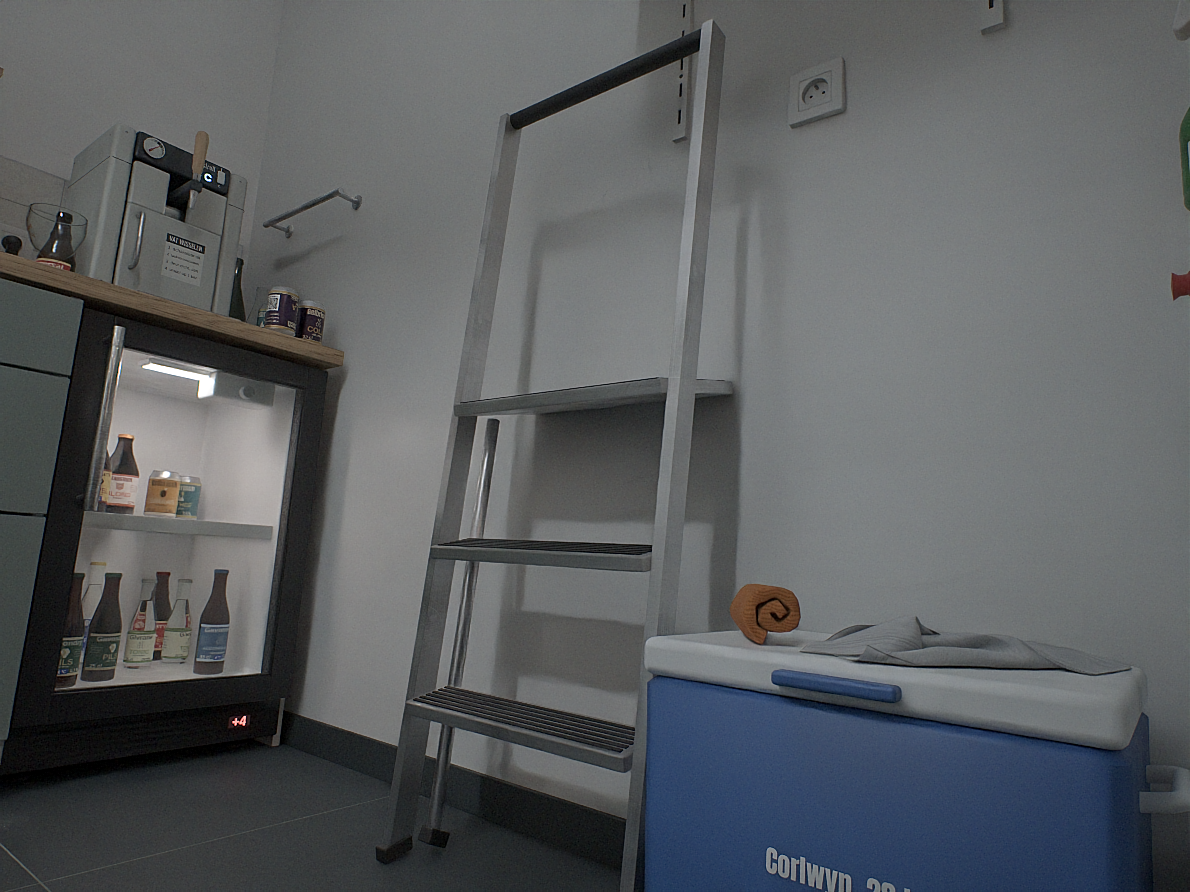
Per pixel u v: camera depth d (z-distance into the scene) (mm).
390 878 1018
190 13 2105
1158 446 789
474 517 1210
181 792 1313
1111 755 488
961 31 991
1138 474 796
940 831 534
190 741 1491
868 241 1024
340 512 1697
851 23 1094
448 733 1135
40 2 1821
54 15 1843
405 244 1709
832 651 634
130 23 1980
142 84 1995
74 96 1868
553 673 1242
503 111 1565
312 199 2014
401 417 1613
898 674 569
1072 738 495
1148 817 628
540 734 939
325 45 2112
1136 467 798
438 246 1630
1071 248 869
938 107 993
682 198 1235
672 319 1208
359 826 1202
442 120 1697
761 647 671
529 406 1102
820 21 1126
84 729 1350
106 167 1618
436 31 1771
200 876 990
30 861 1005
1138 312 819
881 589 939
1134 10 868
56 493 1307
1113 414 818
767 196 1135
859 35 1082
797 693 613
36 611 1275
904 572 926
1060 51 911
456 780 1325
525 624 1298
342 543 1673
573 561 975
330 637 1644
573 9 1480
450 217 1620
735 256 1153
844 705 595
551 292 1390
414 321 1640
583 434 1286
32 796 1250
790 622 687
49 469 1285
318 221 1975
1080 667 622
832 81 1085
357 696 1553
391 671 1498
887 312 991
